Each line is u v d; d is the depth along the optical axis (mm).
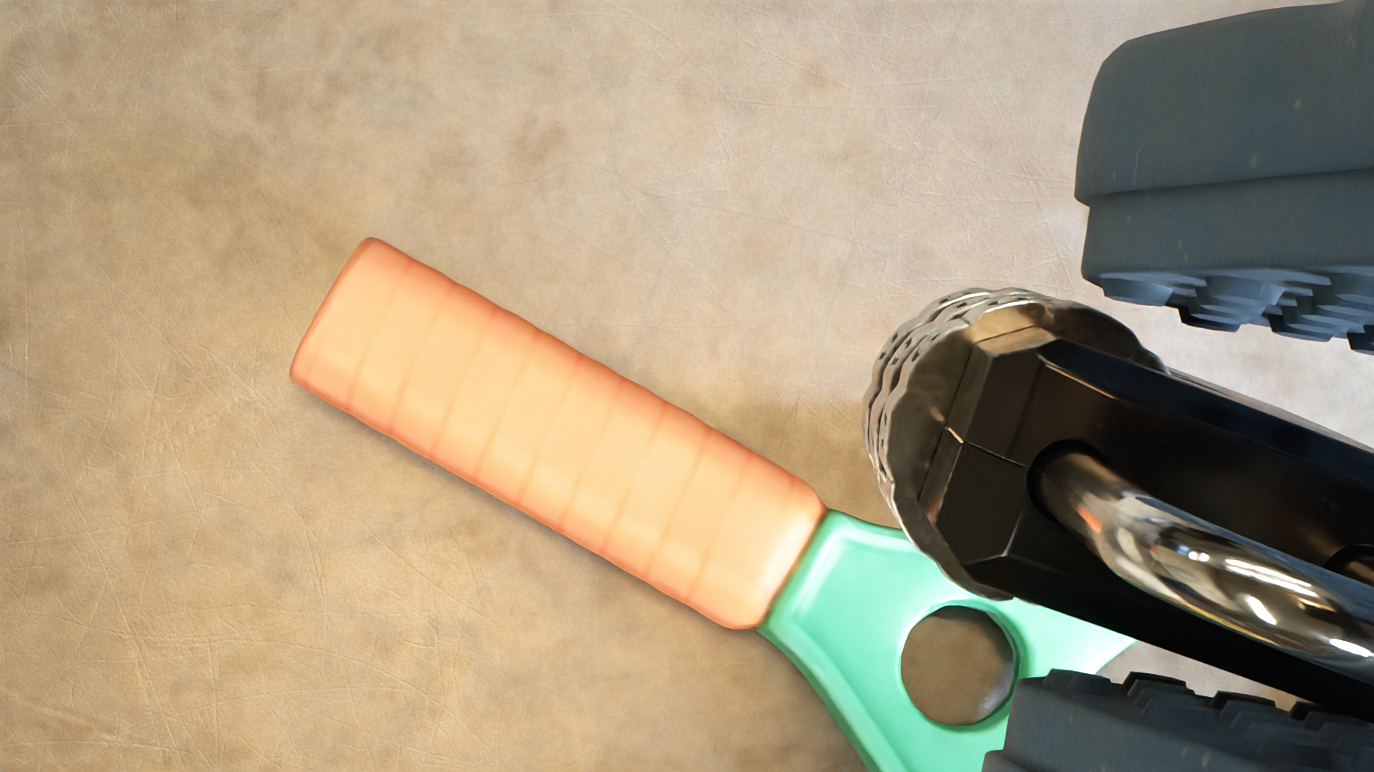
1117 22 260
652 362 263
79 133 262
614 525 250
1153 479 91
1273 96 77
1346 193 73
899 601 252
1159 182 85
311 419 263
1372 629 69
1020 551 92
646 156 261
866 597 252
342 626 264
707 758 265
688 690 264
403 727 265
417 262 252
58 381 264
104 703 265
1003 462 92
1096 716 87
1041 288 262
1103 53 260
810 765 265
